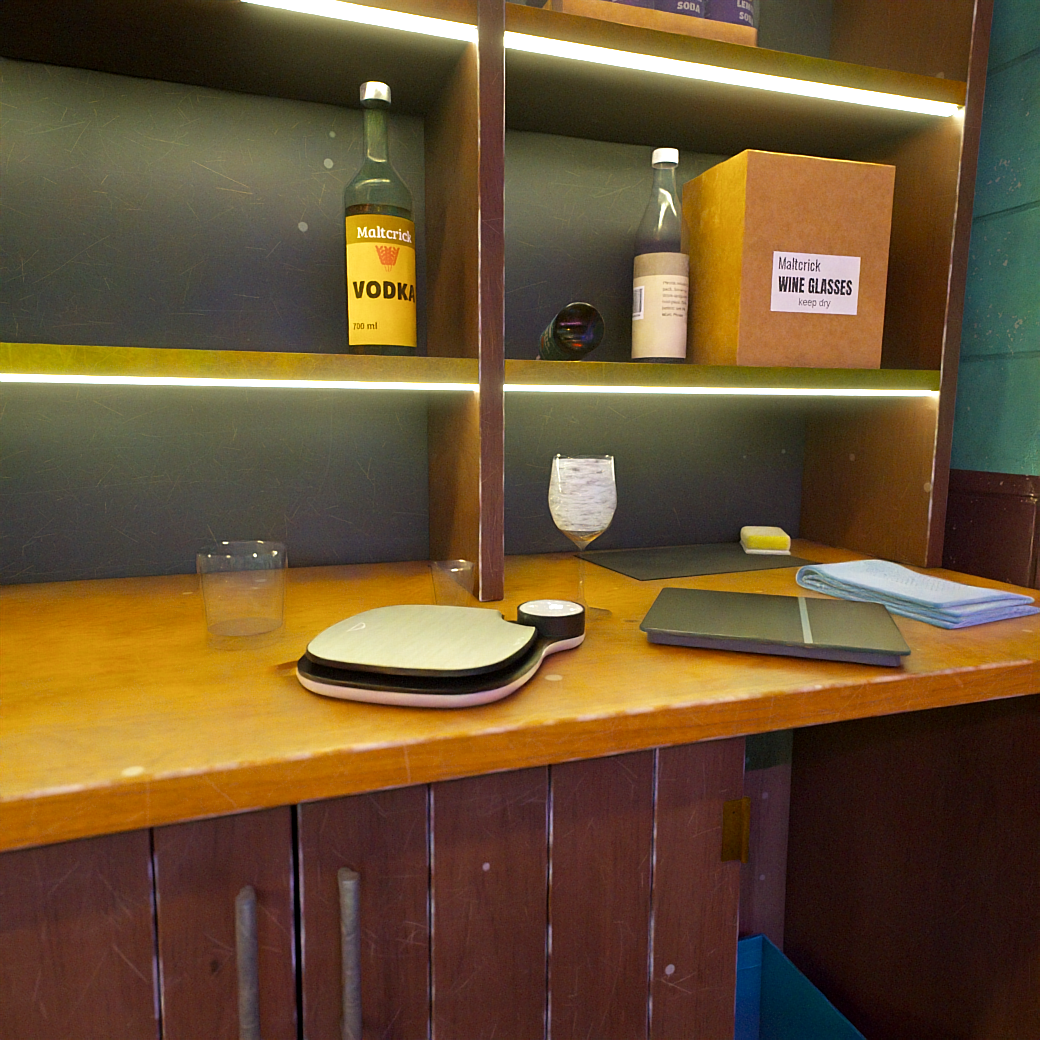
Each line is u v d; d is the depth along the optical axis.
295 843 1.137
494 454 0.874
